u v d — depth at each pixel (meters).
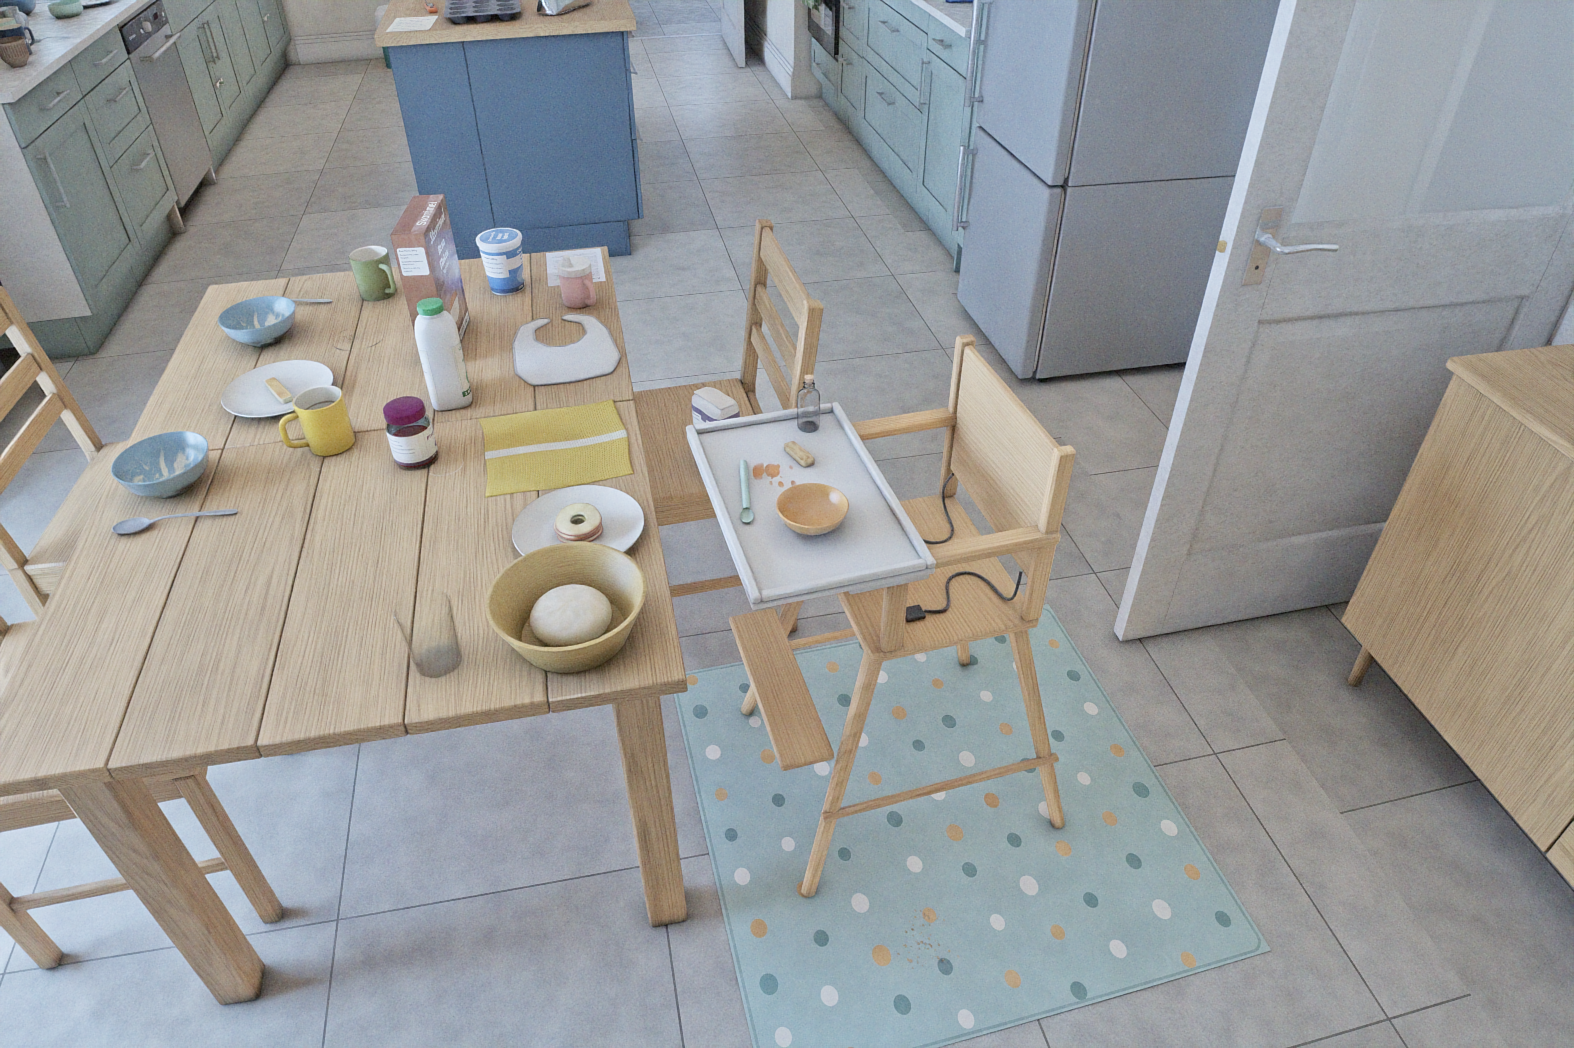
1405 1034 1.682
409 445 1.649
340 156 5.086
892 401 3.261
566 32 3.531
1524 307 2.045
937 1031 1.697
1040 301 3.125
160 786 1.572
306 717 1.268
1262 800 2.066
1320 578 2.442
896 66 4.300
